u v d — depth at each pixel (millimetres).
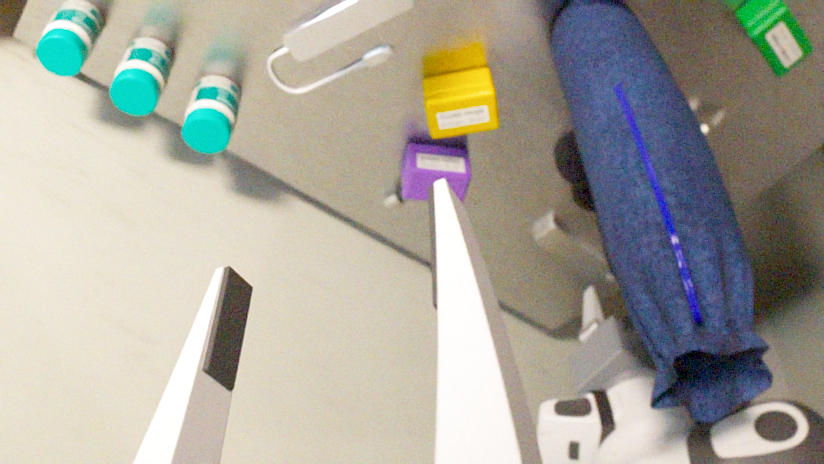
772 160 514
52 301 556
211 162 732
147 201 663
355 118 639
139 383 541
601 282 689
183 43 637
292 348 625
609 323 488
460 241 126
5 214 588
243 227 694
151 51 624
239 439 544
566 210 637
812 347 1095
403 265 761
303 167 699
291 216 733
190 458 145
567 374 772
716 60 477
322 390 608
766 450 290
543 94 560
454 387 104
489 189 649
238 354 168
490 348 104
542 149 598
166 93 682
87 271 587
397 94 608
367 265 736
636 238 329
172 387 160
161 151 711
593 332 507
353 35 569
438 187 141
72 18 608
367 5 546
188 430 149
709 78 490
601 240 606
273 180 755
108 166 669
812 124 473
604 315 892
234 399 567
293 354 621
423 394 654
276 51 614
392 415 622
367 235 766
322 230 740
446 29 549
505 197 650
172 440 146
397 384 649
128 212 645
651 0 467
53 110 684
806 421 288
